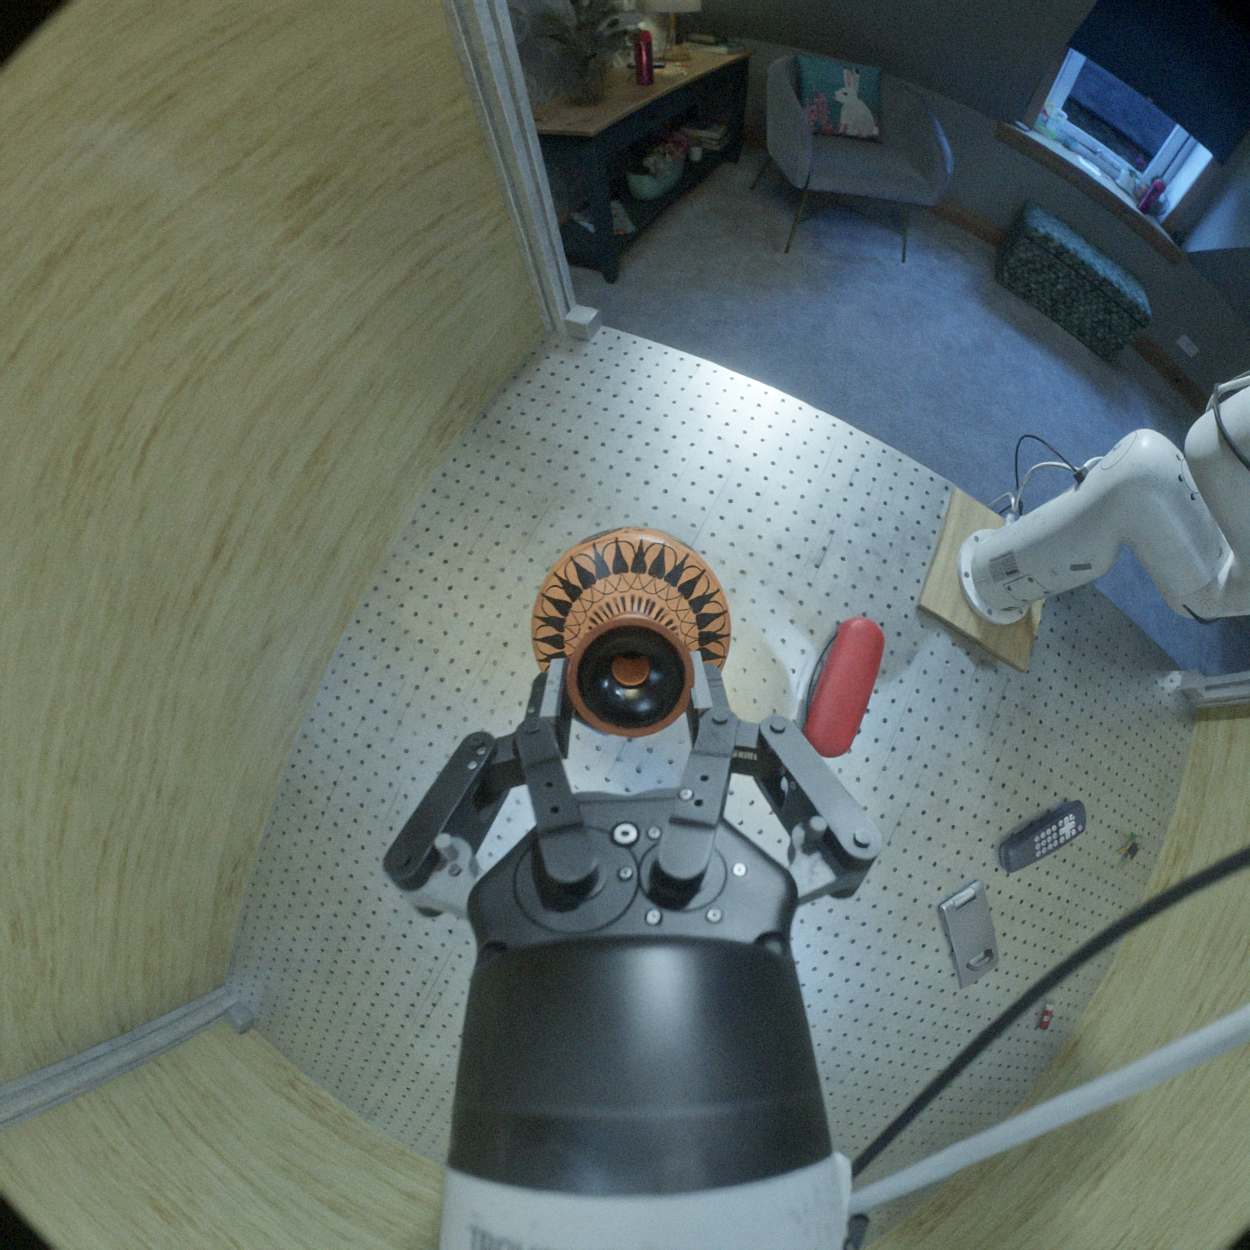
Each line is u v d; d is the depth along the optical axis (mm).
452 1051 448
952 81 804
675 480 562
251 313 238
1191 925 286
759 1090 50
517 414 593
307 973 473
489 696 529
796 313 1482
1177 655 1162
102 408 162
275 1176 220
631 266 1565
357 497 471
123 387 170
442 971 472
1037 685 490
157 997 311
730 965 69
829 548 537
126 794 275
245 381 270
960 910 437
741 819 490
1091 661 488
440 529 570
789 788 134
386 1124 418
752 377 1435
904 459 552
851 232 1574
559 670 183
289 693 492
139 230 113
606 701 179
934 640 510
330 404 369
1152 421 1346
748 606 530
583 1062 52
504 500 571
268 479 344
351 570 518
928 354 1431
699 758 133
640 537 221
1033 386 1393
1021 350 1428
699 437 571
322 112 161
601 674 179
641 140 1240
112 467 190
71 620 191
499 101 251
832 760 495
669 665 176
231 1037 401
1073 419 1360
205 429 257
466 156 304
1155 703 465
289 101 132
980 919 433
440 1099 431
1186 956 265
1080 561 323
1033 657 497
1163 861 403
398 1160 372
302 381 324
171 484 248
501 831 502
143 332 163
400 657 544
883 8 537
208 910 420
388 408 444
